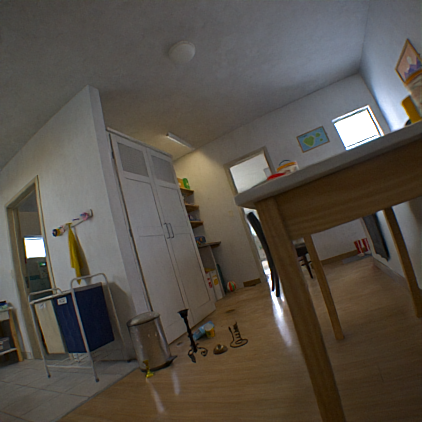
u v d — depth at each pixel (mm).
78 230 2265
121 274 2003
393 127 3149
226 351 1572
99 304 1889
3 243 3012
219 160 4476
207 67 2677
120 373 1644
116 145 2418
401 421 530
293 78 3310
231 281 4119
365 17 2340
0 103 2089
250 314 2323
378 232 1749
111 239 2067
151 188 2730
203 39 2262
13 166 2969
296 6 2079
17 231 3021
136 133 3554
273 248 497
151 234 2433
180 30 2080
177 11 1870
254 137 4214
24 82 1995
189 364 1521
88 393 1374
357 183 444
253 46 2527
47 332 1880
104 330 1836
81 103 2367
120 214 2173
